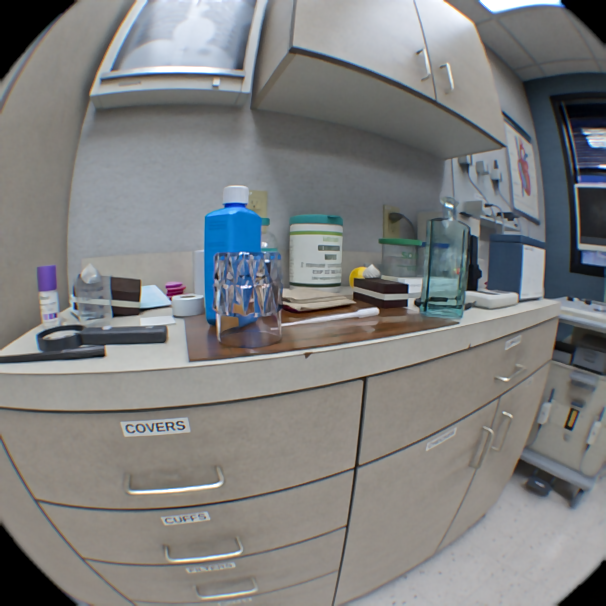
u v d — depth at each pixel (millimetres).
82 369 189
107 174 526
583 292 1331
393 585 568
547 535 554
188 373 229
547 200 1508
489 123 674
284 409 281
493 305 506
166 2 368
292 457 295
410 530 470
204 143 625
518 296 603
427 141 838
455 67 584
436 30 537
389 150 873
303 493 312
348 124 773
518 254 592
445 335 369
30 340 230
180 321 381
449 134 745
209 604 276
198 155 626
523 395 591
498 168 1131
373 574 467
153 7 357
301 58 429
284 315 425
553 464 796
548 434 877
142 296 465
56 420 173
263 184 716
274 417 277
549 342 634
